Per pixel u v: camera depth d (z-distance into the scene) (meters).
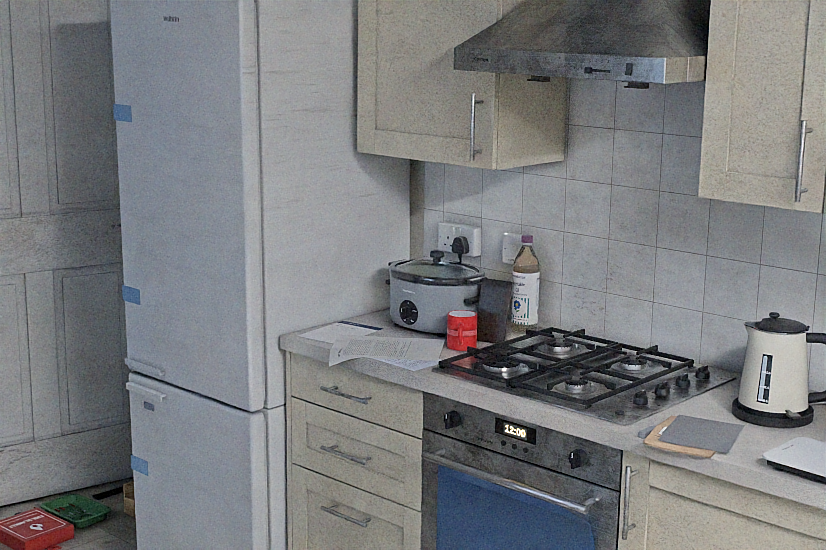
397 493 3.300
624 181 3.345
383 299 3.812
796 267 3.048
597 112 3.369
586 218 3.448
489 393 3.007
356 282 3.712
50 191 4.437
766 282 3.108
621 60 2.733
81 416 4.664
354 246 3.681
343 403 3.390
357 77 3.579
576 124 3.422
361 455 3.384
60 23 4.340
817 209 2.657
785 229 3.052
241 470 3.560
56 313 4.536
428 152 3.386
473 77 3.248
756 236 3.107
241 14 3.238
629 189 3.338
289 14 3.354
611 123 3.345
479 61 3.002
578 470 2.876
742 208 3.121
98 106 4.476
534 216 3.569
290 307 3.530
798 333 2.779
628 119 3.307
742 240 3.135
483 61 2.994
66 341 4.574
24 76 4.300
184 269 3.585
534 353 3.264
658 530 2.759
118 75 3.646
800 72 2.643
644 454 2.717
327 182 3.558
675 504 2.718
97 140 4.497
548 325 3.596
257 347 3.462
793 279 3.058
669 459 2.675
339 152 3.574
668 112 3.222
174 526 3.841
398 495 3.299
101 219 4.560
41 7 4.296
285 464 3.616
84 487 4.723
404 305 3.526
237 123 3.316
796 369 2.786
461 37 3.255
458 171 3.737
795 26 2.635
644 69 2.697
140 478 3.926
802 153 2.618
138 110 3.608
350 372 3.352
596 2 2.939
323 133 3.516
